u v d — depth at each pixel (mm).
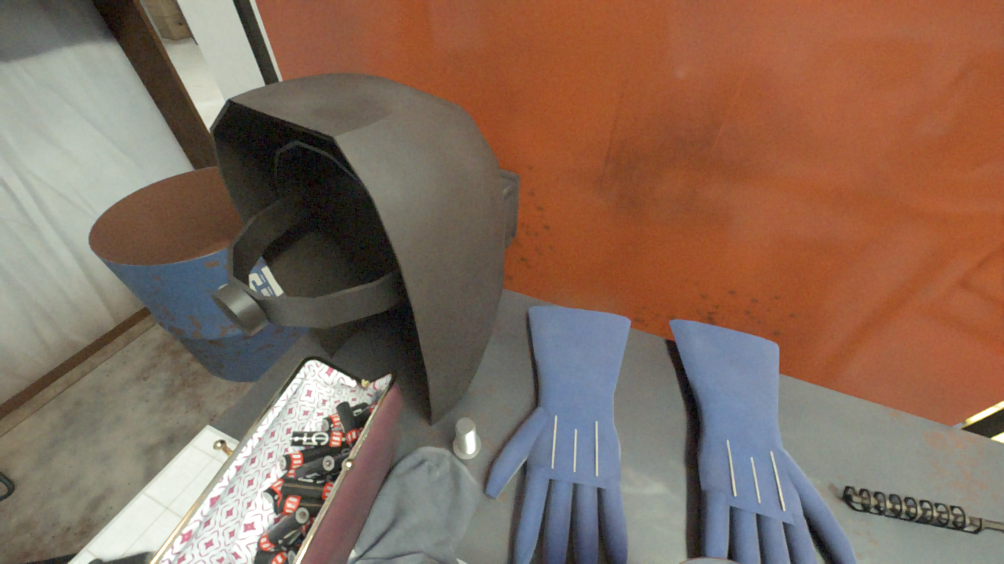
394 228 231
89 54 1252
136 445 1269
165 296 1091
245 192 343
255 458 326
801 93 527
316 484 313
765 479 374
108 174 1382
